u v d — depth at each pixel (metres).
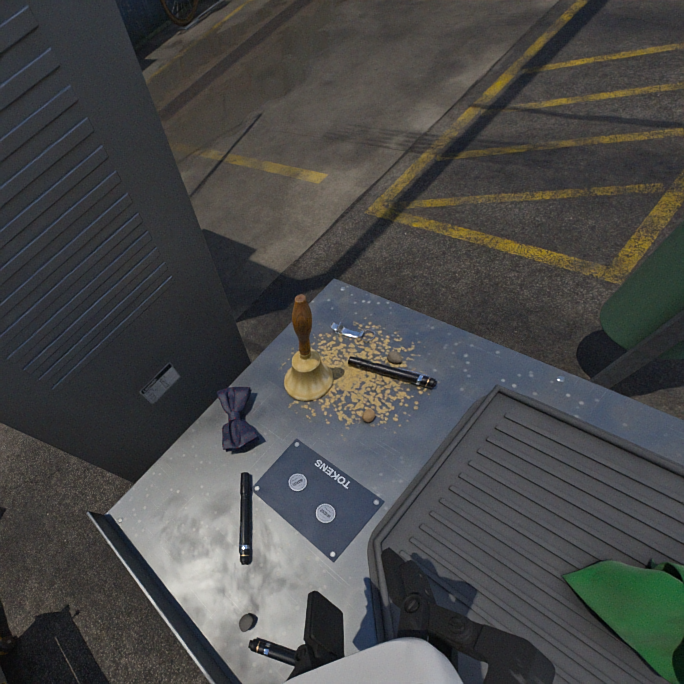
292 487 0.424
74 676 1.150
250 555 0.407
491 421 0.389
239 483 0.450
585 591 0.296
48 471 1.564
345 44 2.507
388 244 1.563
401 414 0.428
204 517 0.444
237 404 0.477
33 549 1.409
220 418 0.501
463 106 1.831
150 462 0.743
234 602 0.390
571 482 0.341
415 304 1.388
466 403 0.411
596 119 1.532
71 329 0.431
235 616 0.384
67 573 1.320
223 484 0.456
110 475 1.457
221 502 0.446
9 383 0.419
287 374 0.488
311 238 1.720
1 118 0.280
